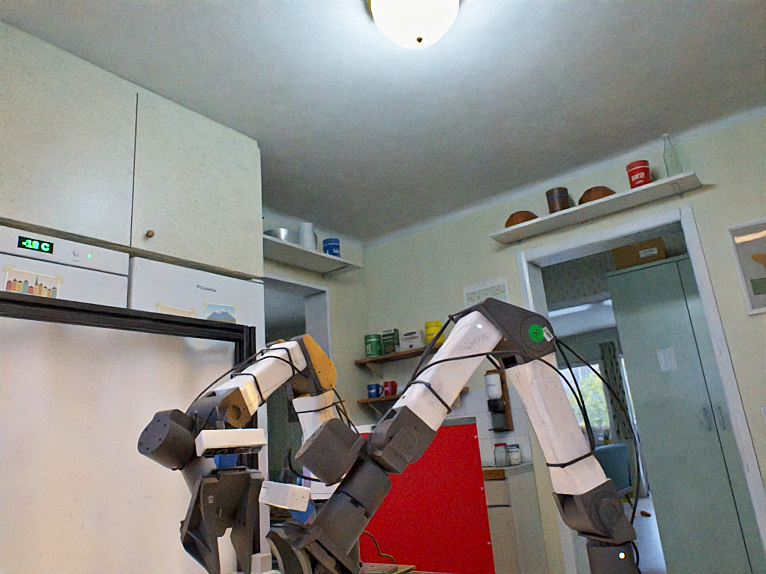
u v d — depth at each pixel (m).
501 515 2.810
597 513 0.781
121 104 2.100
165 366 1.311
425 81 2.347
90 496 1.135
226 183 2.427
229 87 2.274
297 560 0.688
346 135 2.701
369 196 3.386
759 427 2.546
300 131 2.632
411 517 2.023
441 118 2.629
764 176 2.708
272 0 1.857
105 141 2.011
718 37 2.236
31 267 1.686
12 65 1.809
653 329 3.945
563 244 3.236
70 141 1.906
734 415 2.601
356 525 0.678
